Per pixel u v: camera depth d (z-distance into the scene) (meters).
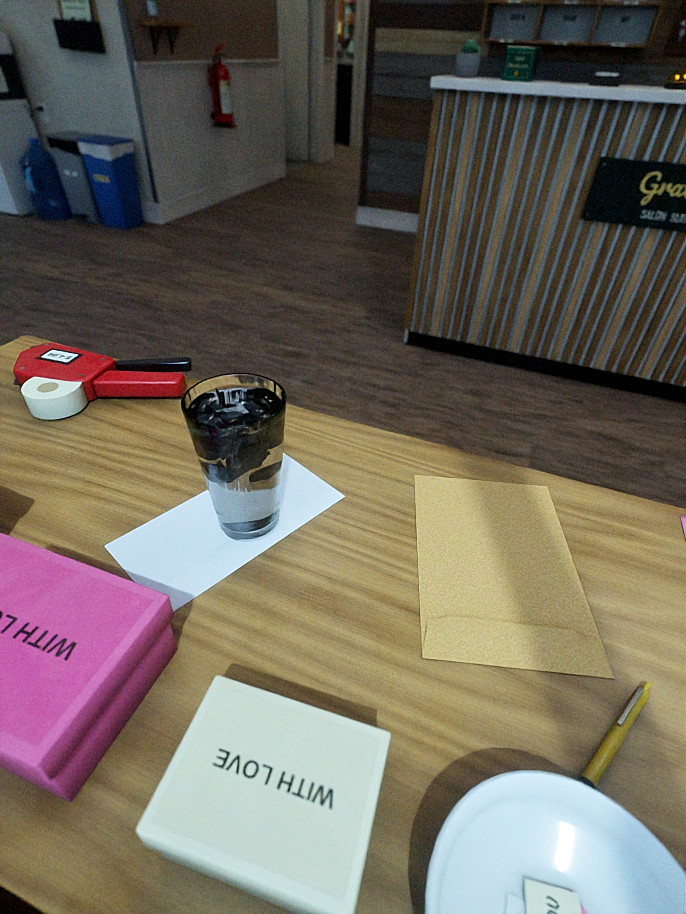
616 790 0.350
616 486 1.759
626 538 0.530
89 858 0.310
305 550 0.499
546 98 1.766
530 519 0.543
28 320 2.545
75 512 0.525
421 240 2.184
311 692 0.391
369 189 3.962
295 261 3.397
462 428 1.989
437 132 1.940
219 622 0.434
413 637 0.431
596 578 0.488
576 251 1.993
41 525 0.510
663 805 0.345
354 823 0.281
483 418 2.049
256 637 0.424
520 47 1.714
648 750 0.371
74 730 0.307
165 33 3.482
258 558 0.489
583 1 2.774
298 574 0.476
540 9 2.851
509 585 0.475
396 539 0.515
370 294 3.010
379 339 2.558
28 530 0.504
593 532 0.534
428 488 0.575
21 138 3.724
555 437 1.968
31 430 0.628
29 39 3.477
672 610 0.464
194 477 0.574
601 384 2.283
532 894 0.299
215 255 3.417
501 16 3.121
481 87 1.758
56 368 0.674
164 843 0.272
